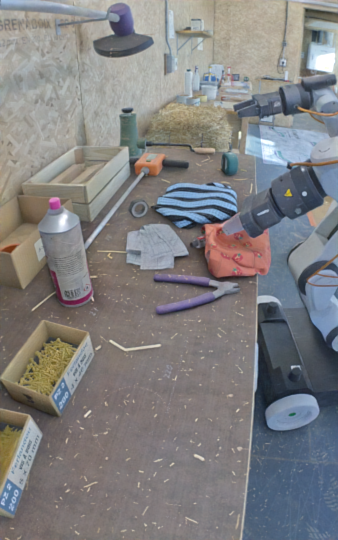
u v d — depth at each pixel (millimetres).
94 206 817
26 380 418
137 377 452
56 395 382
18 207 775
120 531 286
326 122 897
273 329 1326
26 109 787
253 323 535
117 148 1011
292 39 4281
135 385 441
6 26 622
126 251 683
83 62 1023
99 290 603
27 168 847
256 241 707
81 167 994
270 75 4713
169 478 337
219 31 4451
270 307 1361
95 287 610
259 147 4089
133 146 1182
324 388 1108
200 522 295
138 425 392
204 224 799
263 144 4217
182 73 2671
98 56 1121
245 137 2206
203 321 540
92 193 794
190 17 2448
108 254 697
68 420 394
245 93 2930
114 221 814
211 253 616
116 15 890
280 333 1307
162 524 294
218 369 463
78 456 355
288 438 1122
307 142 4439
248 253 643
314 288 950
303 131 5023
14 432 348
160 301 580
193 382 446
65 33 870
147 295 593
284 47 4376
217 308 565
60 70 899
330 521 855
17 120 761
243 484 328
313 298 978
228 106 2205
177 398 425
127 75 1447
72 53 940
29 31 708
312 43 6641
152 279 629
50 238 479
